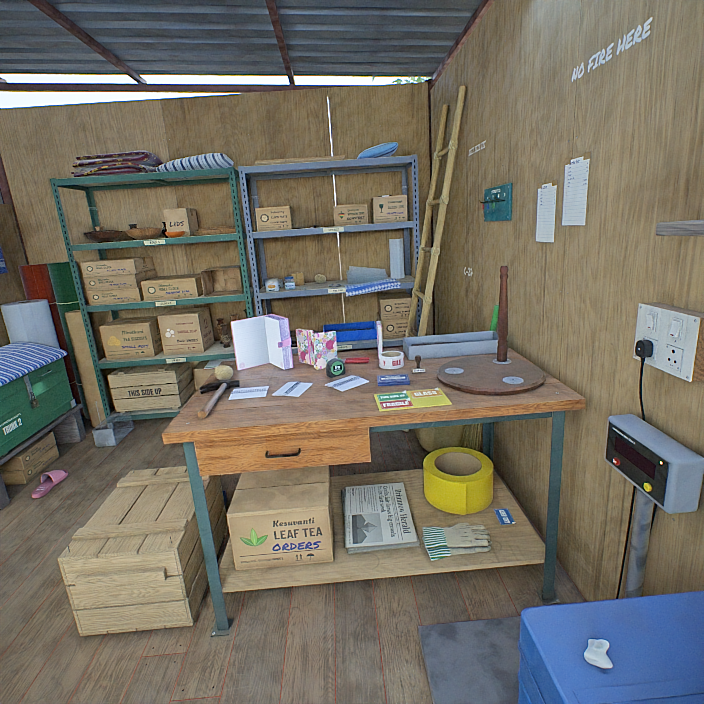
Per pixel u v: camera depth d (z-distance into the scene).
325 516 1.572
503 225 2.087
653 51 1.071
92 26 2.418
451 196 2.935
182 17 2.315
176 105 3.226
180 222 3.176
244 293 3.204
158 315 3.530
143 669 1.455
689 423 1.049
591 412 1.464
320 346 1.809
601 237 1.335
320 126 3.308
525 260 1.877
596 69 1.296
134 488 1.875
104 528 1.599
